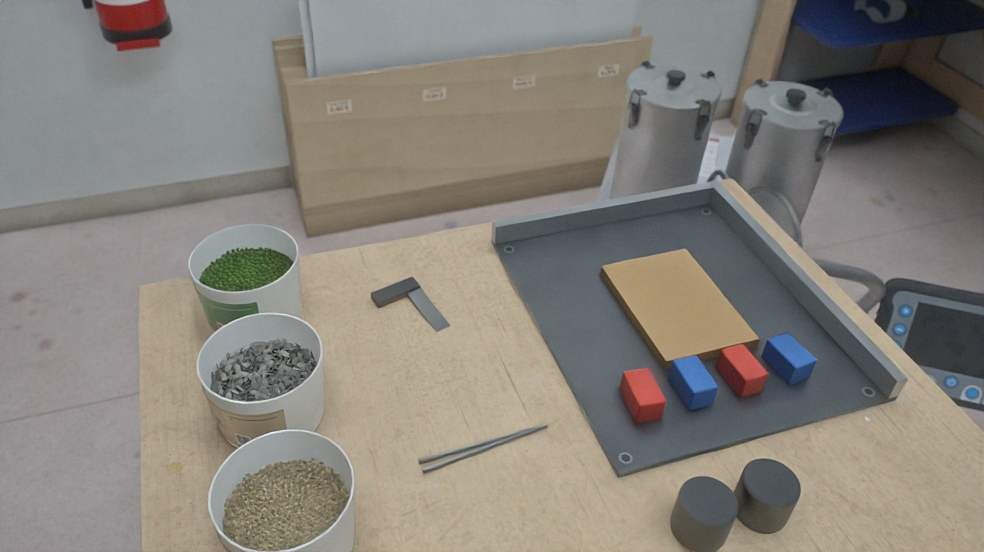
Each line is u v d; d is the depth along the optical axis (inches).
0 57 73.27
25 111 77.02
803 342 30.27
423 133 81.02
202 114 82.87
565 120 85.65
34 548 57.08
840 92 101.65
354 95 75.91
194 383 28.30
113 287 78.09
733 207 35.20
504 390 28.41
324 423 27.11
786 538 24.24
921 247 86.06
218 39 78.52
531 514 24.65
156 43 69.81
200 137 84.40
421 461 25.89
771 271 33.40
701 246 34.55
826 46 103.95
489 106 81.48
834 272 50.52
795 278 31.94
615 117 87.54
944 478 26.03
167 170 85.59
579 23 80.90
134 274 79.61
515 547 23.79
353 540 23.58
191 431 26.72
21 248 82.23
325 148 78.53
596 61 82.15
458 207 88.53
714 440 26.68
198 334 30.13
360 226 85.90
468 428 27.10
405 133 80.35
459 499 24.99
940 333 53.75
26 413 66.18
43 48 73.95
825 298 30.79
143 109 80.56
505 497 25.08
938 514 25.01
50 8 72.01
